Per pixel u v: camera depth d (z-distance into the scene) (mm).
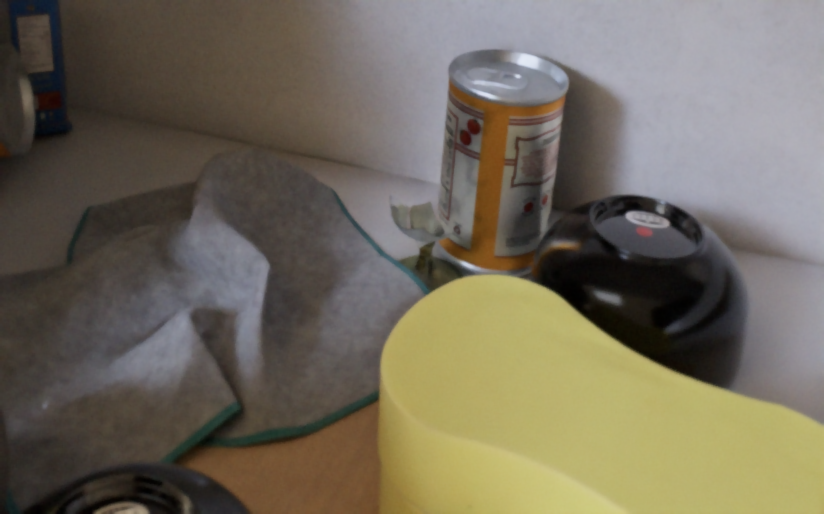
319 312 515
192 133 707
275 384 451
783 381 488
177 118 712
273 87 674
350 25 638
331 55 650
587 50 589
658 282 463
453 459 341
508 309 404
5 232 585
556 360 376
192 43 686
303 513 400
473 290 414
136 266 517
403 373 366
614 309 461
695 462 331
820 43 541
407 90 639
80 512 330
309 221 597
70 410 449
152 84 709
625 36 578
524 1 592
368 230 599
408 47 629
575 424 346
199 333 468
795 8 540
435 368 369
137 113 723
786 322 531
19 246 572
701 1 556
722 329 461
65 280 503
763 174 576
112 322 498
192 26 681
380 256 570
